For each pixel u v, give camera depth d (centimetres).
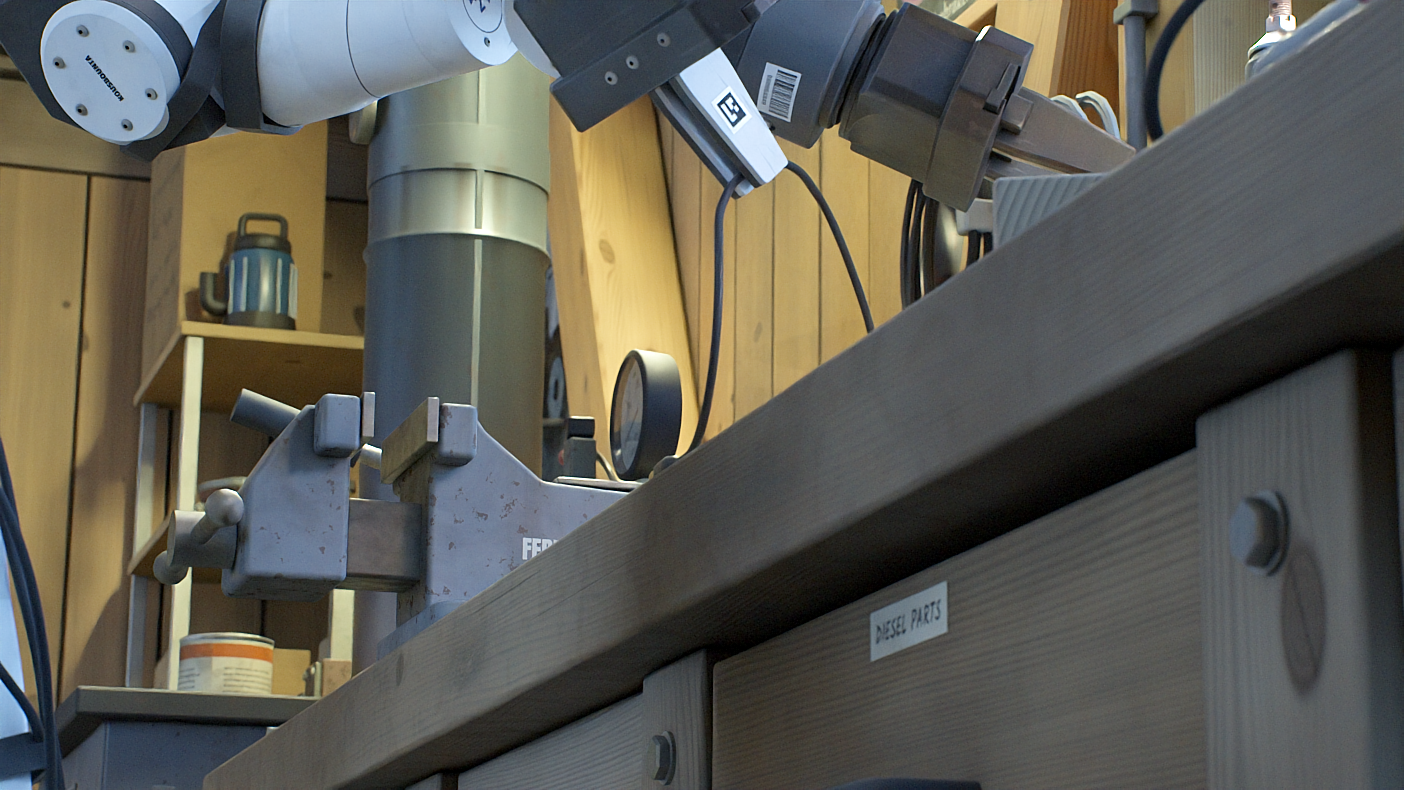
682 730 137.2
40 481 484.8
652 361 241.4
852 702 118.3
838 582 120.9
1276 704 85.8
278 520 176.2
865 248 329.9
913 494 104.5
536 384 310.6
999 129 144.2
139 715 267.3
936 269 283.6
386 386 306.7
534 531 180.4
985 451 98.3
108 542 485.9
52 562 482.6
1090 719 98.0
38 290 491.1
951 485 103.0
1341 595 82.9
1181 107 227.2
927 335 103.4
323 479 177.5
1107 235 90.4
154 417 484.8
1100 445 96.9
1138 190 88.7
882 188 325.8
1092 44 256.4
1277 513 86.1
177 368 463.1
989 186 256.3
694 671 136.2
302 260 465.5
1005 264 97.5
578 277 393.9
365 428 176.5
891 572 118.7
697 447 127.2
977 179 146.6
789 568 118.1
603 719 153.7
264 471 176.5
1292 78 80.5
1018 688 103.5
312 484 177.2
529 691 151.0
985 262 99.1
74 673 480.0
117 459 489.1
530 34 144.9
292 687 454.8
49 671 115.3
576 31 133.2
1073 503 100.7
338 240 507.7
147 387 475.0
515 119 313.1
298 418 177.9
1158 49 90.8
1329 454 84.0
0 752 118.6
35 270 491.6
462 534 179.1
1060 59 256.0
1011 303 96.8
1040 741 101.5
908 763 112.4
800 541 114.1
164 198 479.7
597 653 139.5
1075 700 99.2
